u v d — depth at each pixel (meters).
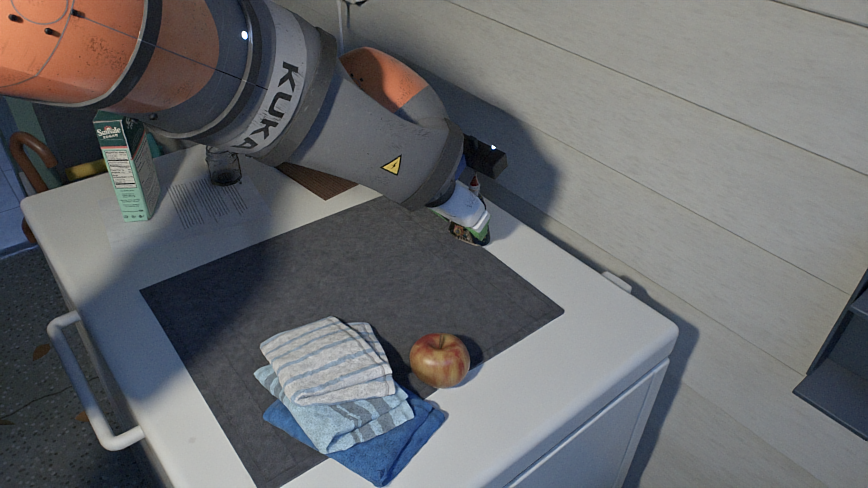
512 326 0.845
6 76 0.354
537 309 0.872
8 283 2.101
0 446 1.628
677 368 1.054
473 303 0.877
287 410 0.708
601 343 0.833
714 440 1.059
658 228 0.986
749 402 0.970
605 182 1.039
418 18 1.248
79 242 0.958
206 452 0.687
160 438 0.700
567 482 0.874
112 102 0.403
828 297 0.822
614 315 0.875
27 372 1.816
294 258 0.939
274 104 0.522
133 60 0.386
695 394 1.063
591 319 0.867
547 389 0.770
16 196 2.487
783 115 0.768
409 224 1.014
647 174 0.954
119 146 0.918
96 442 1.646
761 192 0.832
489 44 1.124
